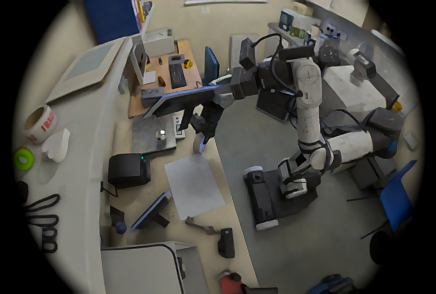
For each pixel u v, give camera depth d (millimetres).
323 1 1314
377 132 396
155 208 594
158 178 801
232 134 2076
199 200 739
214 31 2103
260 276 1203
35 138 272
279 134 2068
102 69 424
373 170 1350
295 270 1204
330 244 1301
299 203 1411
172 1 1618
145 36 1778
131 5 690
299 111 448
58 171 248
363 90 467
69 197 221
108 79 412
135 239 631
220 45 2310
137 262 283
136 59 1161
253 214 1538
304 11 1687
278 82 379
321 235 1365
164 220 653
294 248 1324
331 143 476
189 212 708
